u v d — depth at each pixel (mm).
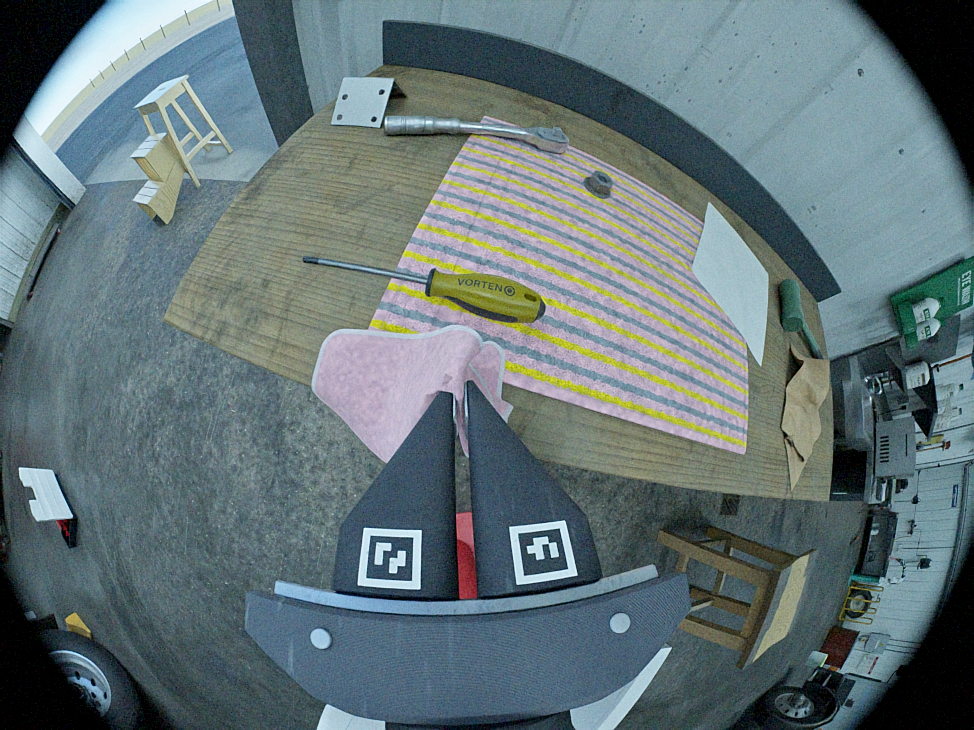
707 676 902
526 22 275
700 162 385
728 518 1210
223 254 224
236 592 707
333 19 268
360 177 274
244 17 158
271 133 1254
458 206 280
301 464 925
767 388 330
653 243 329
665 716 780
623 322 284
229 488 828
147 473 715
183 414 839
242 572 745
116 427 697
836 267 403
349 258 249
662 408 270
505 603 68
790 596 458
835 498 689
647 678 597
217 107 1254
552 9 240
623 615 50
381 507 81
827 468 352
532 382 249
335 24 281
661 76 295
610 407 258
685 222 364
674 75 281
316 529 876
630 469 252
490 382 240
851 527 1697
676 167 423
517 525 79
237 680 522
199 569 682
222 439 868
